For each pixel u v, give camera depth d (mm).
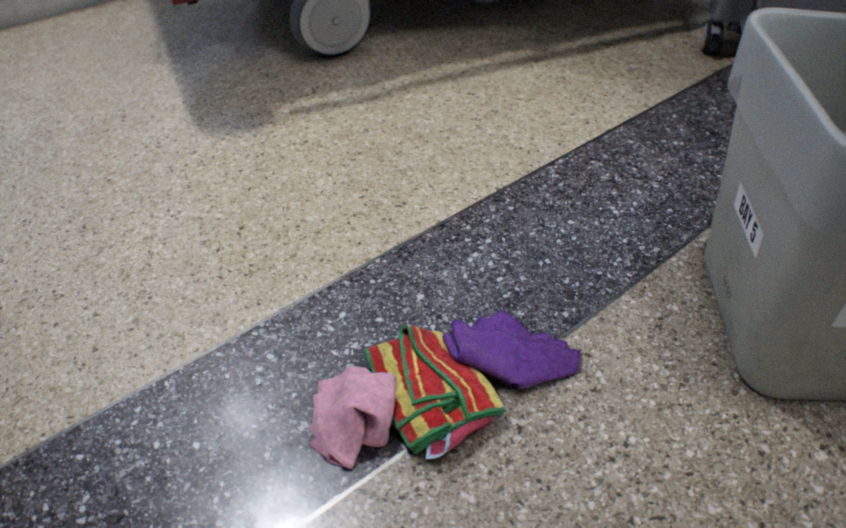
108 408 862
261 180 1231
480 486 769
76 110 1471
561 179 1205
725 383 860
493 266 1042
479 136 1317
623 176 1208
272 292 1015
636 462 782
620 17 1752
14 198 1226
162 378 898
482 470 784
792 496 733
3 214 1189
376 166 1251
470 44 1632
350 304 992
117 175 1265
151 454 809
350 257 1068
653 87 1456
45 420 847
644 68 1525
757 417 817
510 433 821
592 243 1075
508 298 991
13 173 1291
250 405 863
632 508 738
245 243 1101
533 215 1131
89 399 873
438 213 1142
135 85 1545
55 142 1371
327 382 880
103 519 743
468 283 1017
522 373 867
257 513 750
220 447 816
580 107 1393
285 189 1207
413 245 1084
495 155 1266
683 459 780
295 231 1119
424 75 1514
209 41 1709
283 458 804
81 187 1241
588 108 1390
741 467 767
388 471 788
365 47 1636
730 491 744
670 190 1174
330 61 1585
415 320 965
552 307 975
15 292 1032
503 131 1328
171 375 902
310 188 1207
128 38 1761
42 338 956
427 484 773
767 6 1331
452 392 815
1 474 786
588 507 742
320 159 1274
